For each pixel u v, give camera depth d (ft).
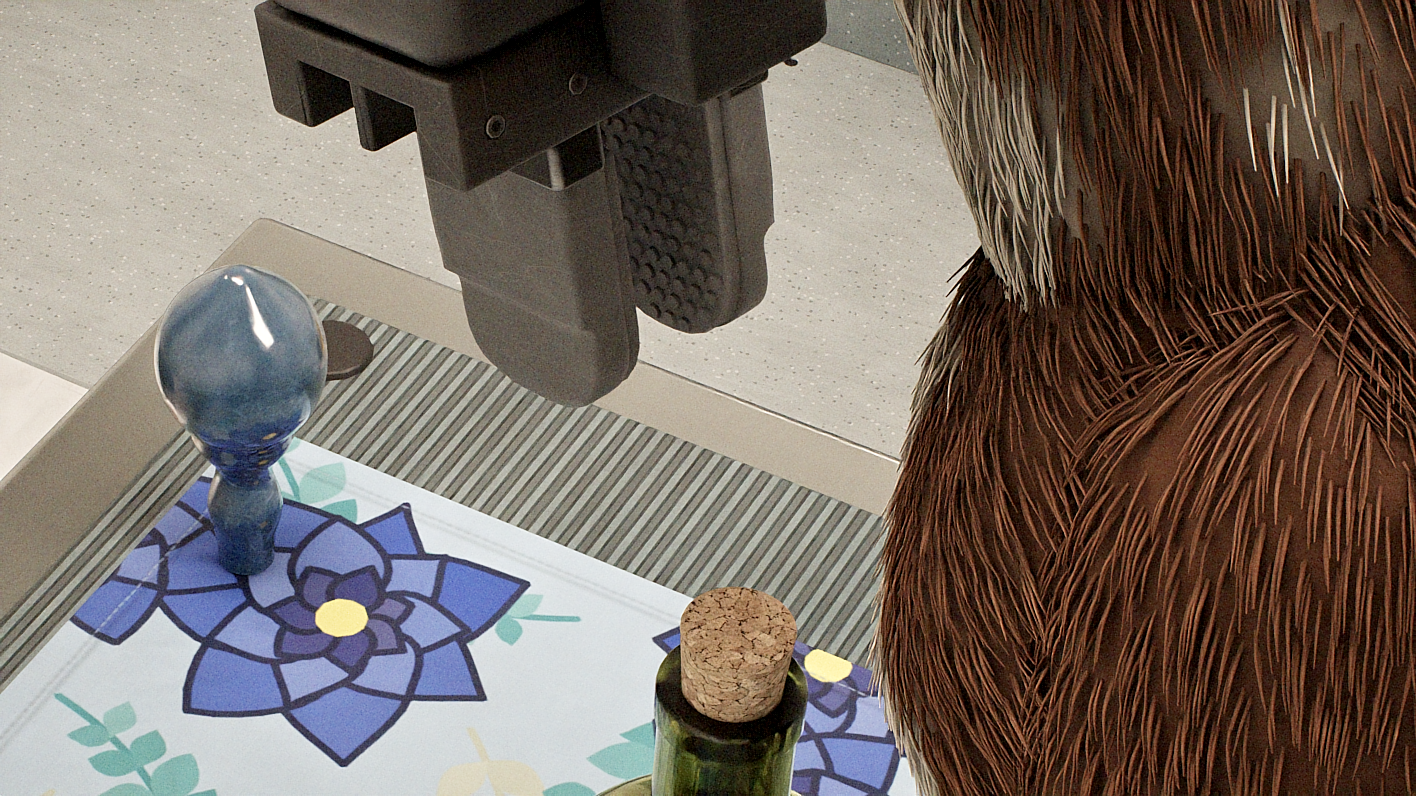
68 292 7.722
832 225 7.946
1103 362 1.585
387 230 7.898
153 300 7.710
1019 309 1.650
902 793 2.959
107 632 3.072
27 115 8.167
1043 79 1.533
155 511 3.185
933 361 1.740
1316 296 1.508
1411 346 1.474
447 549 3.155
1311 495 1.496
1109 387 1.588
